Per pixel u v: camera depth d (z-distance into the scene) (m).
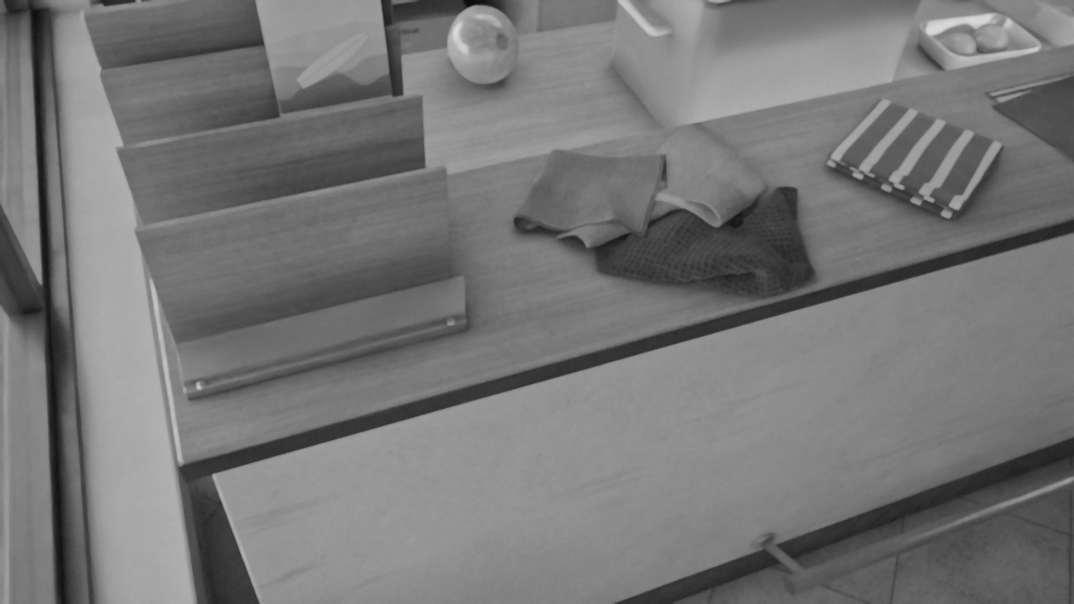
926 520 1.944
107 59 0.756
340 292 0.824
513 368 0.819
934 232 0.971
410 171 0.766
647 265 0.899
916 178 1.008
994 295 1.406
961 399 1.634
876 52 1.305
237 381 0.784
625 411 1.243
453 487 1.215
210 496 1.914
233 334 0.812
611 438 1.278
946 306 1.374
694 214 0.933
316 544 1.188
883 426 1.591
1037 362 1.645
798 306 0.915
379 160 0.821
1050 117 1.126
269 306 0.805
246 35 0.785
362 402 0.785
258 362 0.794
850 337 1.331
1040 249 1.359
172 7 0.746
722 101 1.259
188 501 1.774
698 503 1.529
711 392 1.293
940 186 1.000
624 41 1.383
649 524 1.515
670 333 0.864
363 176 0.826
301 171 0.798
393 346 0.827
